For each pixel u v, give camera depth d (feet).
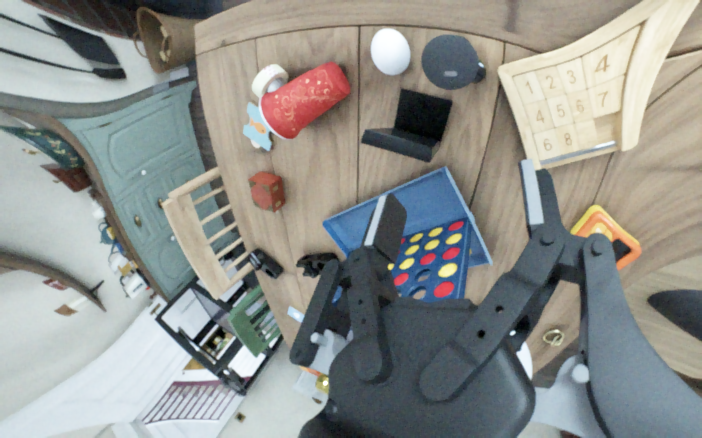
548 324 1.327
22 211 2.986
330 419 0.266
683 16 0.455
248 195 1.796
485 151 0.987
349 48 0.931
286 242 1.938
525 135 0.798
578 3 0.506
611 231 0.765
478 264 1.245
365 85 1.010
